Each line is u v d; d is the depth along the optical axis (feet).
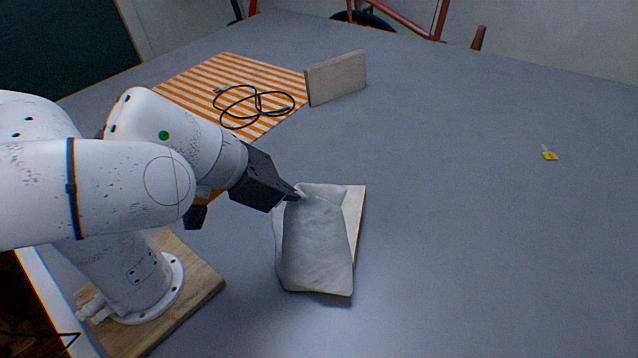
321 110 3.005
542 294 1.651
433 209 2.095
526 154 2.371
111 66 6.846
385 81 3.271
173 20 7.380
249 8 7.678
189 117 1.239
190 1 7.478
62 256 2.090
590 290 1.642
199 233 2.126
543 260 1.781
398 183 2.281
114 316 1.690
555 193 2.097
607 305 1.582
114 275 1.488
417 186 2.246
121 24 6.682
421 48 3.719
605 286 1.648
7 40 5.527
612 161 2.247
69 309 1.834
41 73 6.050
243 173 1.408
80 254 1.356
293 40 4.197
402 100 3.005
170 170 0.972
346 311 1.684
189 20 7.637
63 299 1.882
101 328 1.685
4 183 0.729
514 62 3.321
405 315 1.643
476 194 2.150
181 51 4.280
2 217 0.726
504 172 2.266
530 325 1.553
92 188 0.814
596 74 4.348
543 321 1.560
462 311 1.630
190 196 1.026
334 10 6.601
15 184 0.735
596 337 1.488
